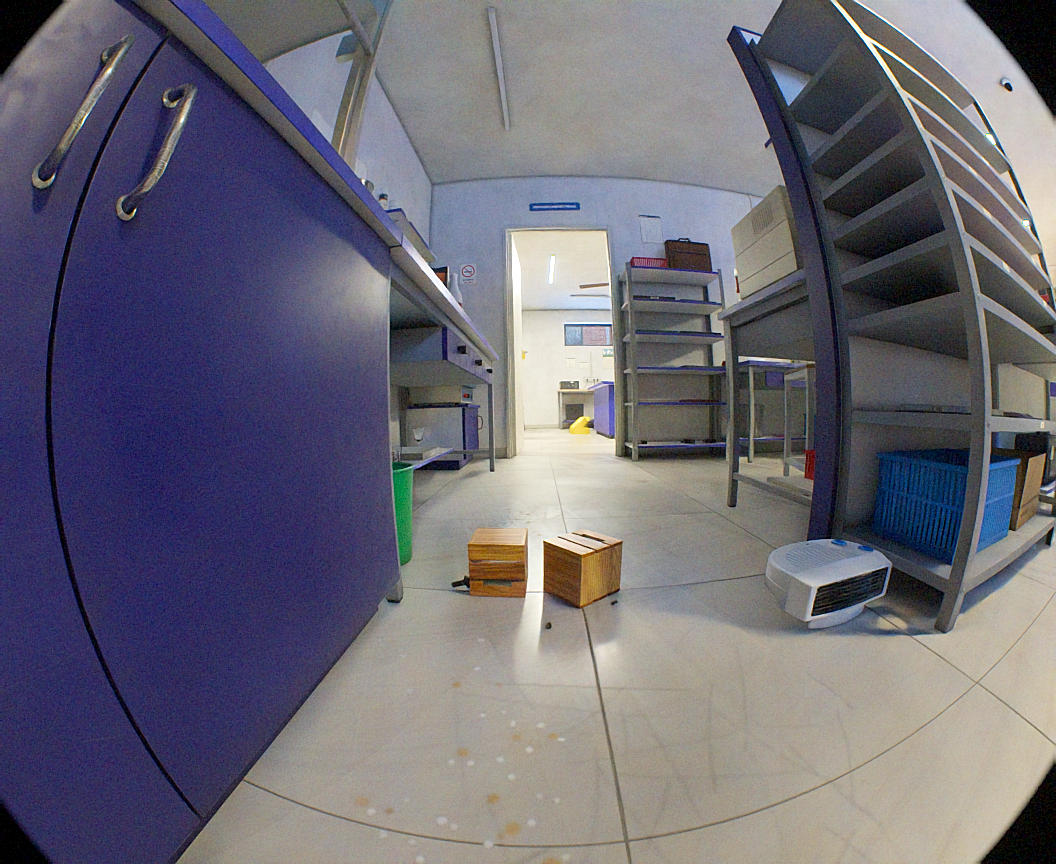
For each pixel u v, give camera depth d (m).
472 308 3.225
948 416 0.399
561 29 1.335
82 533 0.131
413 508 1.608
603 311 8.179
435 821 0.258
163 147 0.130
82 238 0.111
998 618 0.260
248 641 0.285
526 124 2.314
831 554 0.580
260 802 0.226
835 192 0.607
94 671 0.110
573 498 1.750
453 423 2.652
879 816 0.120
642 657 0.552
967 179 0.275
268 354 0.350
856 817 0.139
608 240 3.108
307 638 0.388
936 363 0.697
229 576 0.277
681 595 0.755
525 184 3.104
